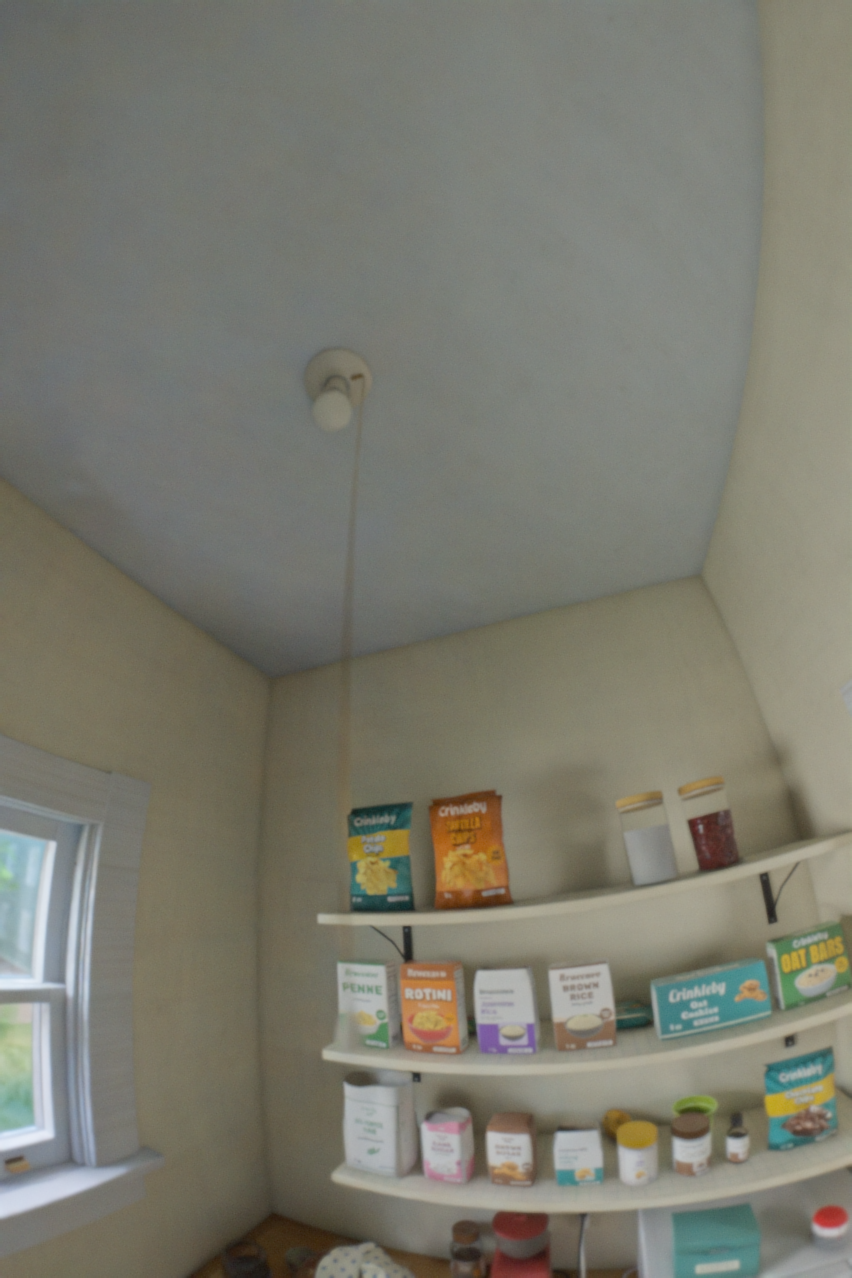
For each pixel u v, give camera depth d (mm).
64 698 745
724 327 521
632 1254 384
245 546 943
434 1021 675
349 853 938
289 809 1250
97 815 738
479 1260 433
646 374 619
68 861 712
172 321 489
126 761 866
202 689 1173
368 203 389
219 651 1281
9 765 582
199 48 179
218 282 454
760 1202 316
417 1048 658
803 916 661
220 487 788
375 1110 595
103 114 212
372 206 393
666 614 1117
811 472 519
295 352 573
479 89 262
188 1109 629
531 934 874
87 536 837
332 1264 394
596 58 213
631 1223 435
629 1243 404
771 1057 540
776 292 414
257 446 719
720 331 529
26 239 310
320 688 1424
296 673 1494
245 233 401
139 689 953
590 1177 432
